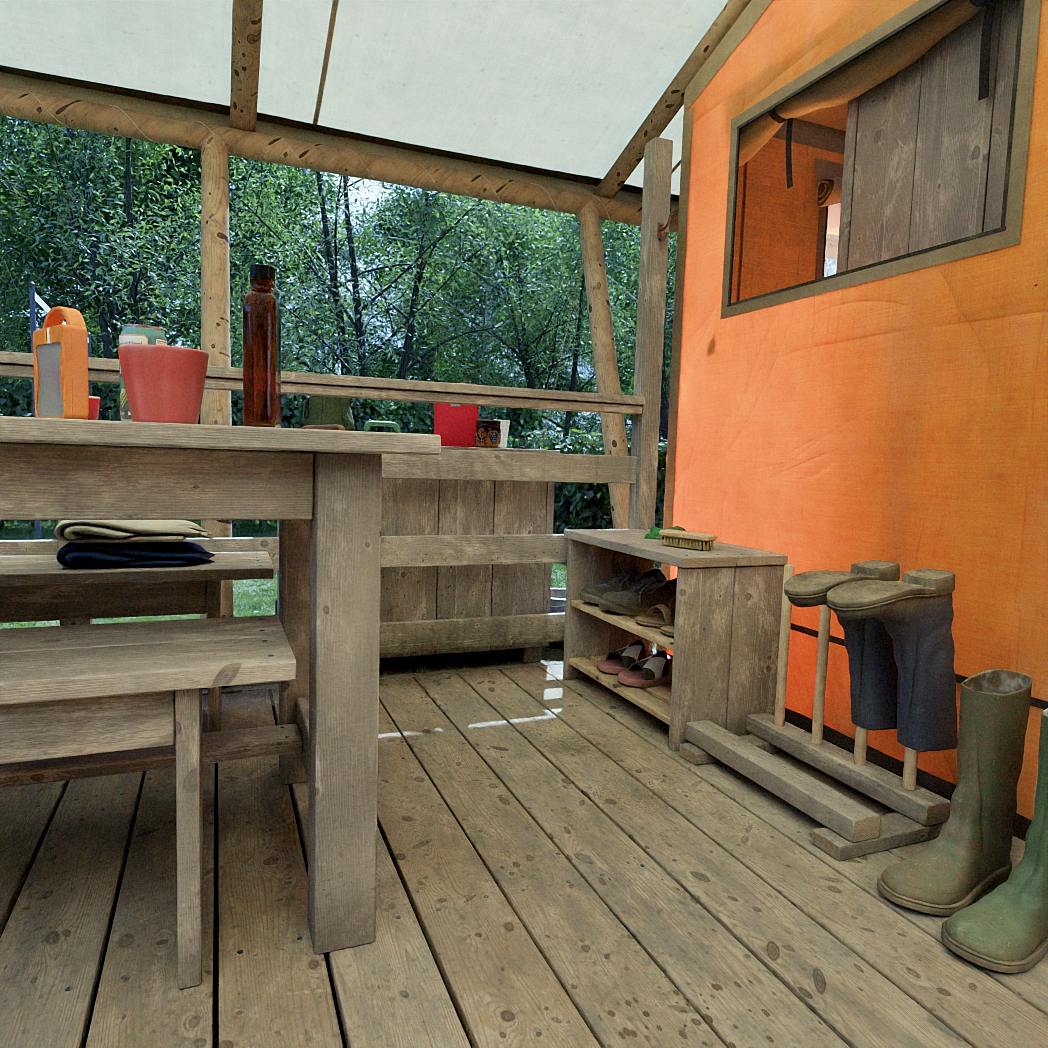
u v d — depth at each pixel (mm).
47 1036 914
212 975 1031
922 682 1477
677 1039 942
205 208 2553
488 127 2866
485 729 1988
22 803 1500
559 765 1770
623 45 2574
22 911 1156
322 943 1076
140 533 1712
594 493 5457
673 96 2729
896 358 1757
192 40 2392
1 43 2316
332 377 2110
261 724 1973
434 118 2792
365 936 1101
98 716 942
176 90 2585
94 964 1043
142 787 1642
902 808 1505
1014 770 1289
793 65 2071
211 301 2478
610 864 1344
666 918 1190
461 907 1202
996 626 1535
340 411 2428
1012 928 1108
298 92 2633
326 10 2330
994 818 1282
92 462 935
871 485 1825
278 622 1212
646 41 2572
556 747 1880
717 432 2389
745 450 2266
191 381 946
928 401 1677
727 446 2340
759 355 2205
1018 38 1487
